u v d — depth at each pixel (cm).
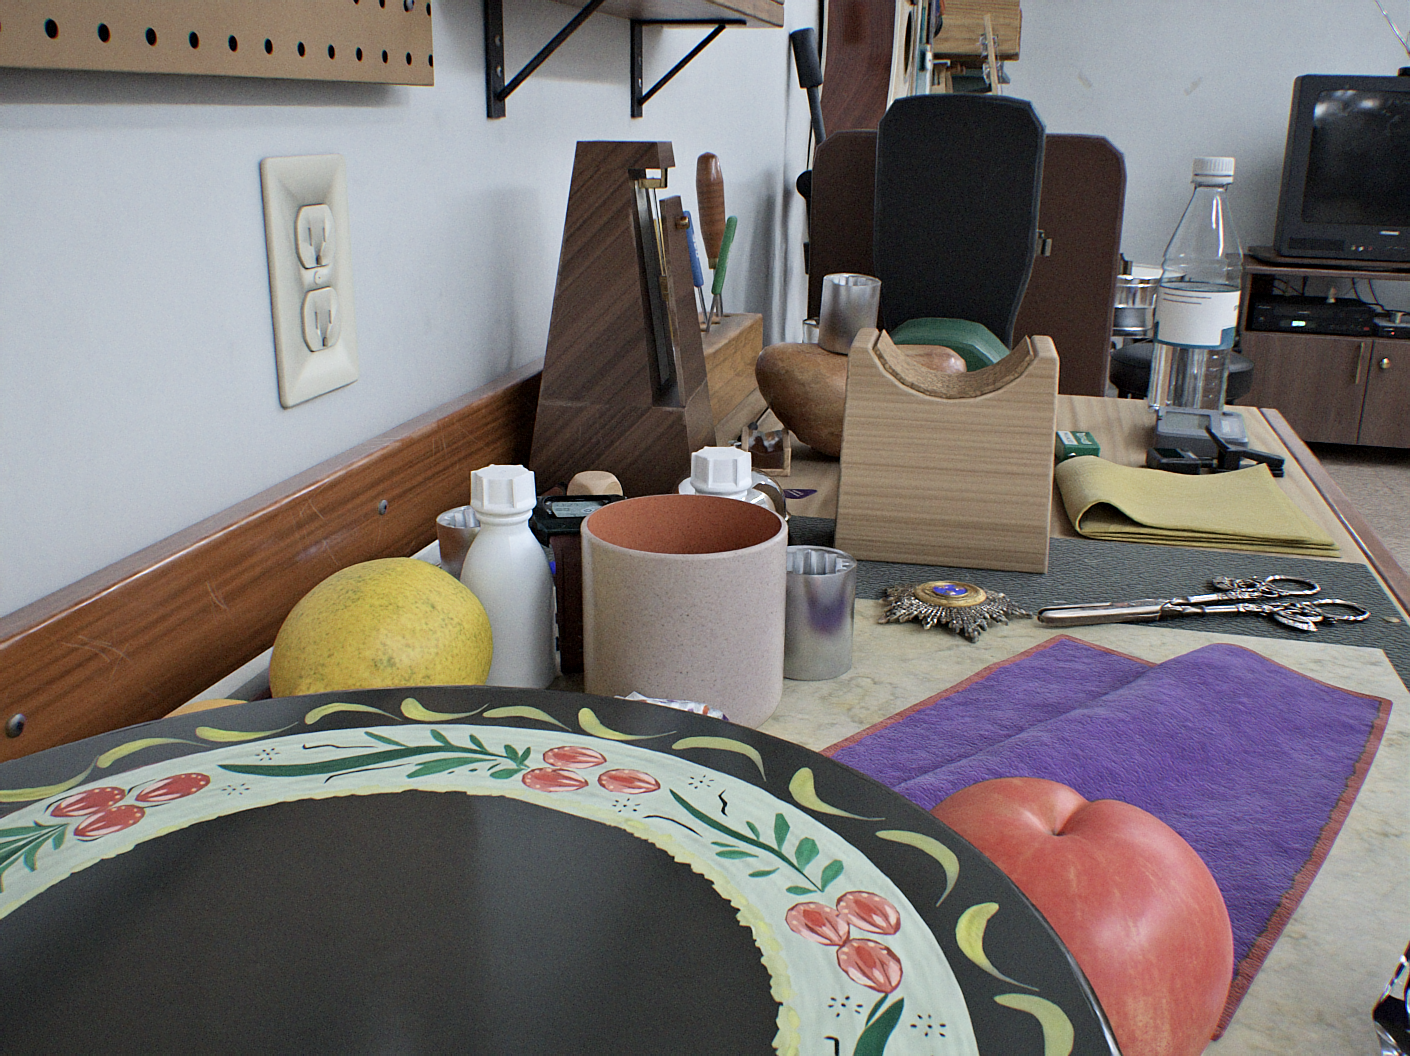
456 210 76.3
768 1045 20.4
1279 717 49.8
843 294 87.4
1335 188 404.4
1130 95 462.2
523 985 21.7
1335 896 39.6
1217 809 44.2
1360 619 61.6
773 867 25.3
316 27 55.7
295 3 54.0
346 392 65.6
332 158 61.4
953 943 23.0
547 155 89.6
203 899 23.9
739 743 30.3
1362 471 422.1
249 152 55.6
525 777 28.6
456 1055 20.1
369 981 21.8
